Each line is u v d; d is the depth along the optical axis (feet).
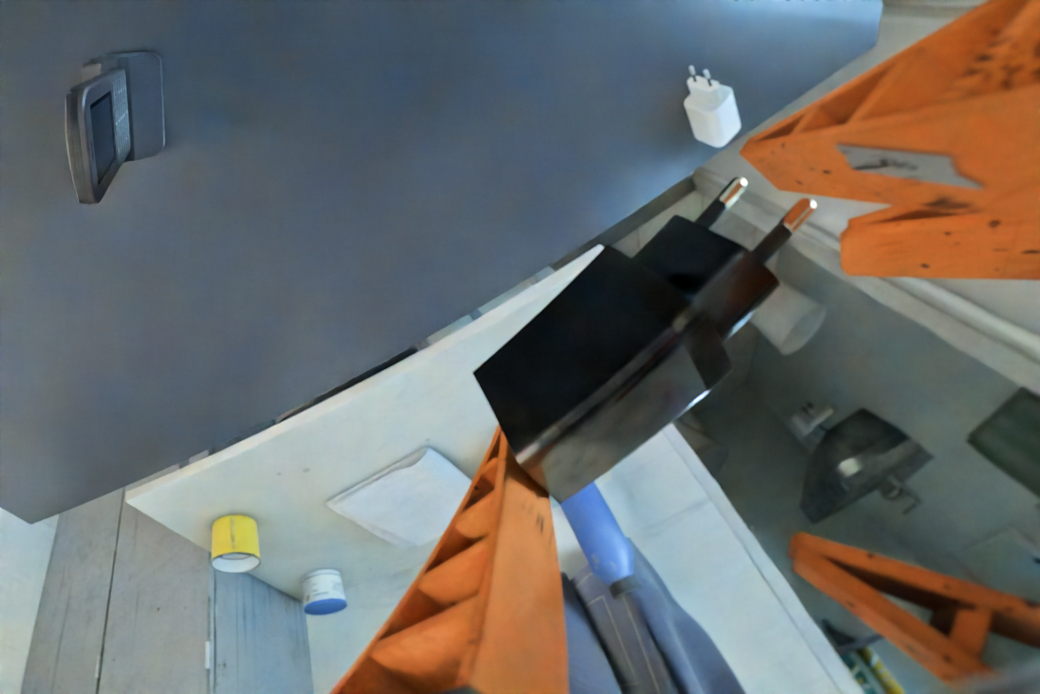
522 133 1.035
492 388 0.309
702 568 1.592
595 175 1.065
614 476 2.382
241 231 1.327
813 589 2.593
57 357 1.689
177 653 2.509
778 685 0.948
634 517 2.117
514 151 1.072
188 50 1.014
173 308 1.518
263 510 2.488
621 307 0.224
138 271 1.436
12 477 2.248
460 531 0.272
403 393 1.847
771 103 0.743
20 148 1.196
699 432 3.999
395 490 2.209
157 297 1.495
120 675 2.641
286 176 1.208
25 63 1.045
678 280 0.196
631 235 3.519
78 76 1.066
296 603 3.465
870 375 2.206
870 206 1.175
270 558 2.907
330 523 2.574
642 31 0.764
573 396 0.233
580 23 0.805
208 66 1.036
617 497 2.286
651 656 1.338
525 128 1.024
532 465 0.246
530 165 1.089
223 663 2.410
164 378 1.723
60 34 0.997
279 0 0.917
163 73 1.054
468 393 1.830
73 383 1.771
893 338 1.854
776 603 1.155
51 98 1.105
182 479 2.318
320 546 2.778
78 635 3.146
